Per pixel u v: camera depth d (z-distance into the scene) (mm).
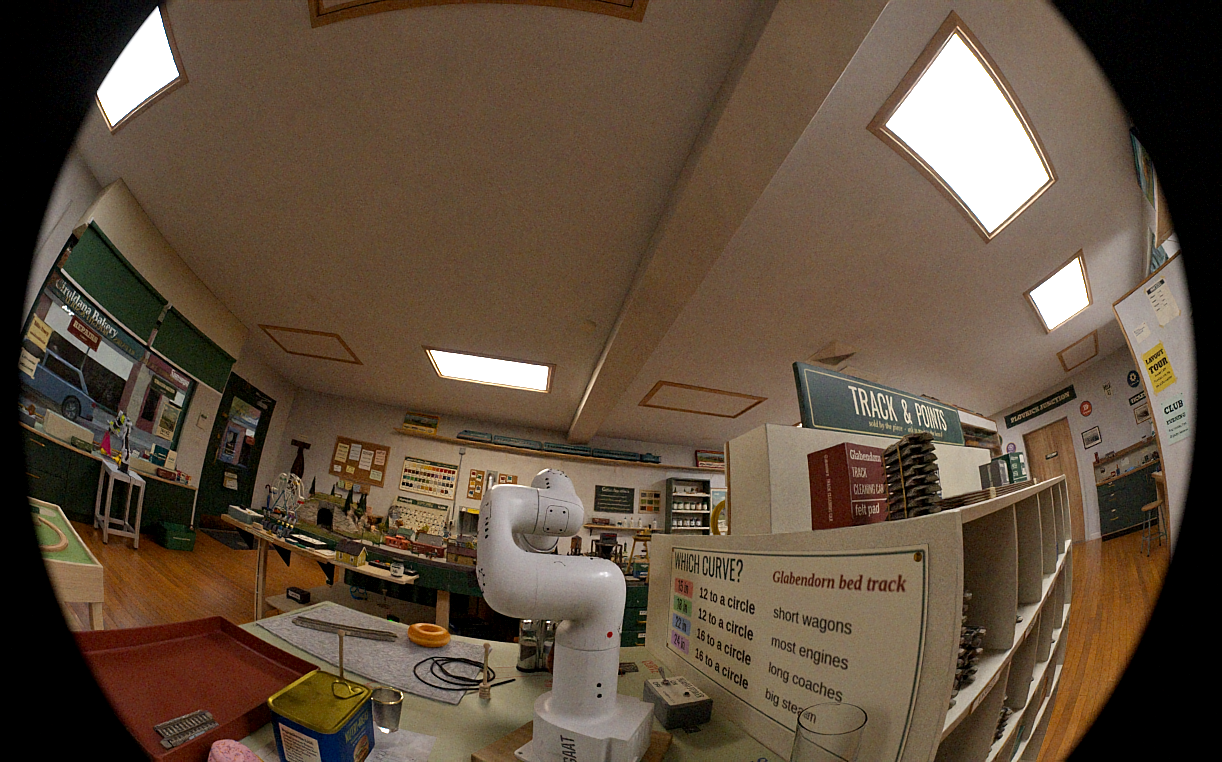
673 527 4794
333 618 513
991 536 241
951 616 145
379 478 4296
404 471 4442
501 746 261
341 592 1992
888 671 178
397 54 735
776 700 296
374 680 343
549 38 781
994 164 703
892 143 896
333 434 4329
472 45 773
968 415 2274
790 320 2256
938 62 475
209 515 2245
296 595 1442
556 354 2995
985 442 2233
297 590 1484
